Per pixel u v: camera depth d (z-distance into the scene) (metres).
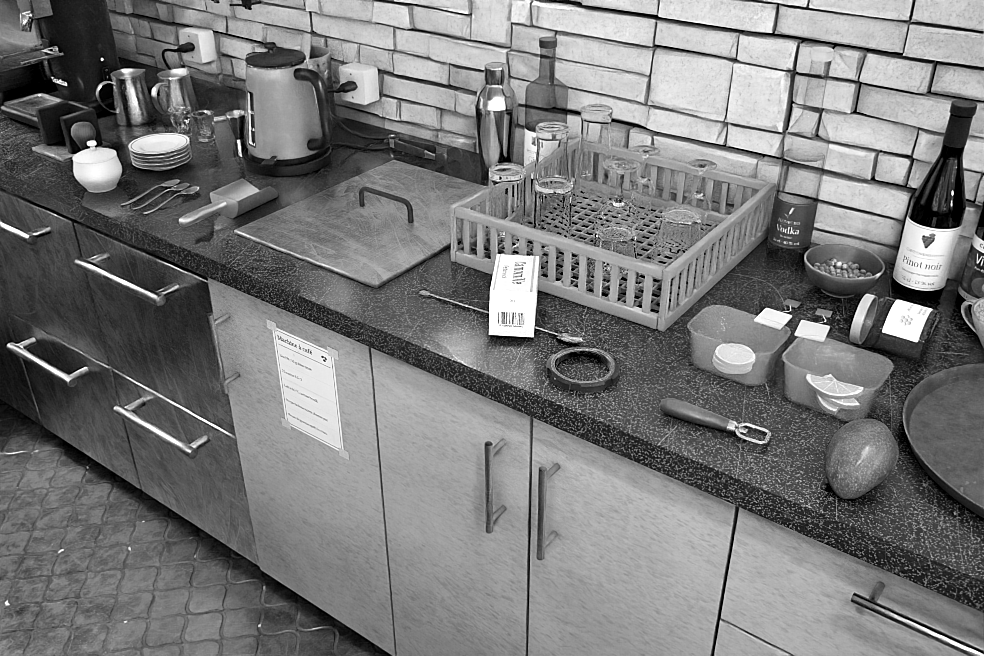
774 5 1.528
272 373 1.704
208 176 1.918
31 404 2.507
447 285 1.518
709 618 1.287
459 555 1.587
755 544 1.182
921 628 1.033
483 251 1.541
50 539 2.309
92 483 2.487
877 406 1.230
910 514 1.056
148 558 2.253
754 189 1.633
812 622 1.179
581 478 1.325
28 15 2.109
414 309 1.453
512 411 1.354
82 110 2.033
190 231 1.697
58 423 2.447
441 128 2.079
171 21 2.488
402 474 1.589
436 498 1.558
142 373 2.031
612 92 1.771
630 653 1.422
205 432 1.969
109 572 2.215
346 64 2.113
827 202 1.612
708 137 1.692
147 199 1.820
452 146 2.055
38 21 2.296
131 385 2.089
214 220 1.736
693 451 1.154
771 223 1.565
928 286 1.443
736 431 1.169
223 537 2.131
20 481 2.497
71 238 1.967
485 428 1.406
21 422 2.716
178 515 2.379
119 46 2.667
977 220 1.470
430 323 1.417
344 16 2.094
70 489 2.467
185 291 1.776
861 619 1.131
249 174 1.925
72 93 2.229
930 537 1.025
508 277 1.374
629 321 1.418
